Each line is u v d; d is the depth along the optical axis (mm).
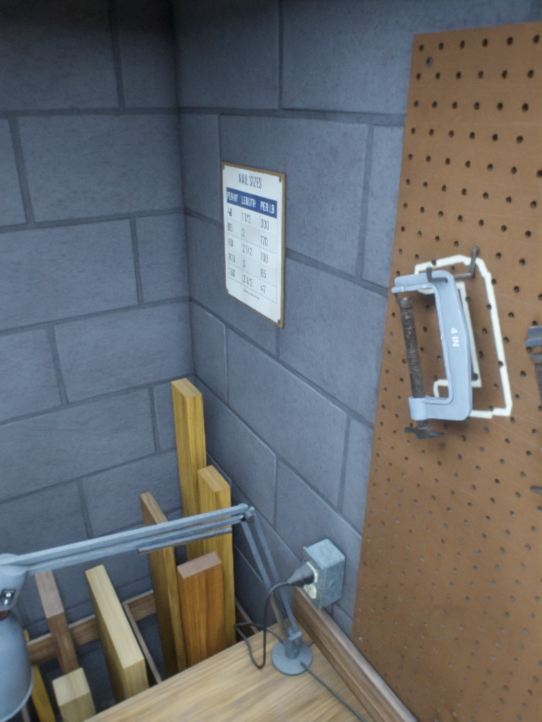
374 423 767
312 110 726
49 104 972
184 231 1204
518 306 493
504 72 453
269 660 1029
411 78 536
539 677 569
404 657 787
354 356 772
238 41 840
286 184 818
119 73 1013
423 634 733
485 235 506
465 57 478
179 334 1300
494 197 488
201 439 1226
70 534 1356
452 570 653
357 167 676
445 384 594
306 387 906
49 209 1041
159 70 1046
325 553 917
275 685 983
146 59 1026
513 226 478
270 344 981
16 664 642
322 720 925
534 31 420
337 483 892
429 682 746
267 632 1084
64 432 1239
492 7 473
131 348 1247
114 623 1182
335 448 872
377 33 594
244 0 799
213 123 974
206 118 993
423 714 777
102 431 1291
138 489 1413
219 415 1277
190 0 941
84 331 1173
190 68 1000
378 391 699
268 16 758
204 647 1221
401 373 653
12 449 1189
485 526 590
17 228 1026
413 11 546
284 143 798
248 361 1073
